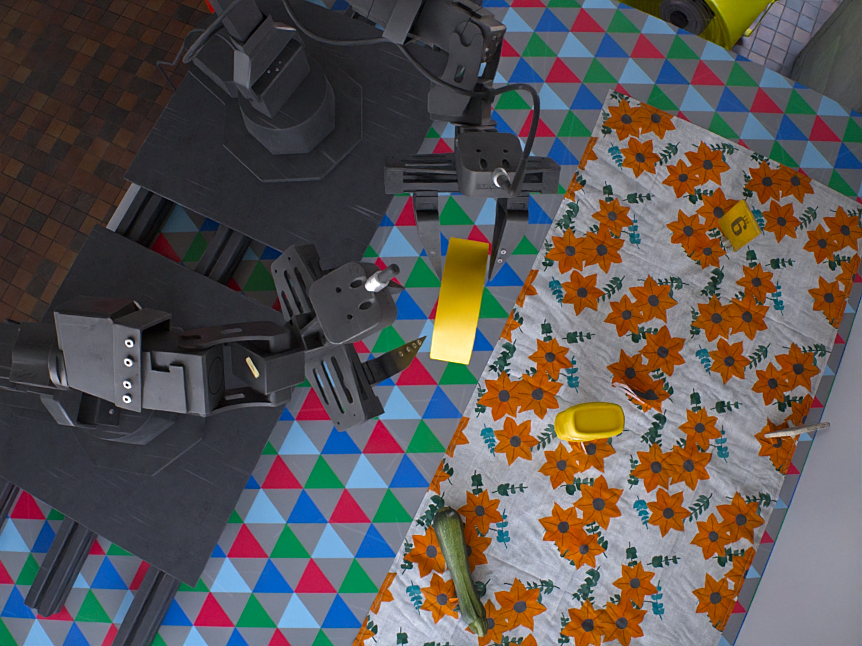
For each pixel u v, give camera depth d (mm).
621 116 1046
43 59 1999
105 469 899
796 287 994
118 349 448
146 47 2003
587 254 1003
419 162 581
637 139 1038
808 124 1047
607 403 818
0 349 478
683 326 983
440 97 549
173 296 944
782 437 951
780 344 978
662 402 962
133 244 959
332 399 547
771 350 976
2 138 1949
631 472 944
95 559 920
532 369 971
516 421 957
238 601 911
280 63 858
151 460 893
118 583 914
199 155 985
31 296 1854
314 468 946
